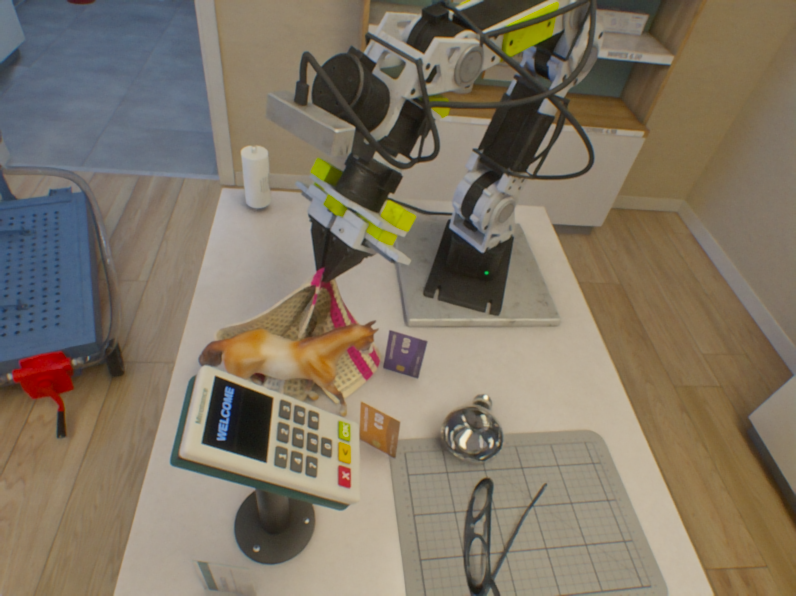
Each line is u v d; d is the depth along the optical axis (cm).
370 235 56.4
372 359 74.2
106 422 163.9
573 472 68.8
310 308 61.8
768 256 229.2
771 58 230.8
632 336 218.0
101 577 134.7
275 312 62.6
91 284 177.9
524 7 57.4
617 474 69.4
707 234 264.6
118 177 249.5
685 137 256.3
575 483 67.8
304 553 58.2
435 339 82.0
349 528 60.7
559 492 66.7
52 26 354.0
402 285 88.0
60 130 270.6
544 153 75.7
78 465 153.7
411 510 62.8
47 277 178.1
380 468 66.2
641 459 71.7
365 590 56.4
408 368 75.4
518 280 91.4
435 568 58.6
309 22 206.6
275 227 95.9
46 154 255.1
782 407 169.7
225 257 89.0
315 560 57.9
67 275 179.8
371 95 49.0
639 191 277.9
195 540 57.8
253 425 44.3
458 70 52.6
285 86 224.1
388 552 59.4
